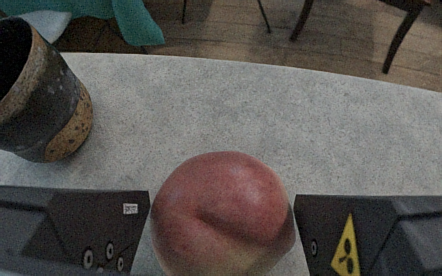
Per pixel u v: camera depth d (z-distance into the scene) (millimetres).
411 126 208
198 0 1459
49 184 213
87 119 201
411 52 1274
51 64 154
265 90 227
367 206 69
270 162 208
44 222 55
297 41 1326
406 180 195
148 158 215
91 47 1407
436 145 201
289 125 216
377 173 198
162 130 222
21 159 222
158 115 226
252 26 1372
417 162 198
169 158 214
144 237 195
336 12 1380
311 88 225
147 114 227
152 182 208
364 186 196
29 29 153
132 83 238
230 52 1327
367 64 1263
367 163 202
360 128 211
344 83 225
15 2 868
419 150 201
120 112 230
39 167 219
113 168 214
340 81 226
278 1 1423
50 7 894
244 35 1356
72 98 180
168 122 223
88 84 242
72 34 1456
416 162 198
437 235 50
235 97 227
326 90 224
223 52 1329
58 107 164
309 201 122
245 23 1381
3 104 126
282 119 218
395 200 58
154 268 187
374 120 213
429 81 1214
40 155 180
